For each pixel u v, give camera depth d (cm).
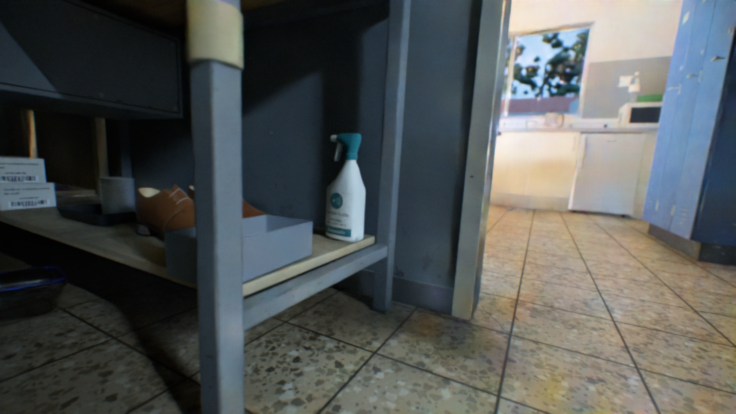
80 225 79.1
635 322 89.9
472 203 81.6
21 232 148.8
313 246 71.3
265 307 47.0
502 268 133.7
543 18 394.2
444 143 84.2
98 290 91.6
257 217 65.5
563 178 353.6
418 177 88.6
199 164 37.6
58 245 132.0
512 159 374.9
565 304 99.8
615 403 57.0
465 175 81.7
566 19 383.8
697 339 82.0
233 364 42.4
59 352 62.8
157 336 70.1
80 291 90.3
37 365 58.7
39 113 193.9
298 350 67.8
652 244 201.6
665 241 207.6
